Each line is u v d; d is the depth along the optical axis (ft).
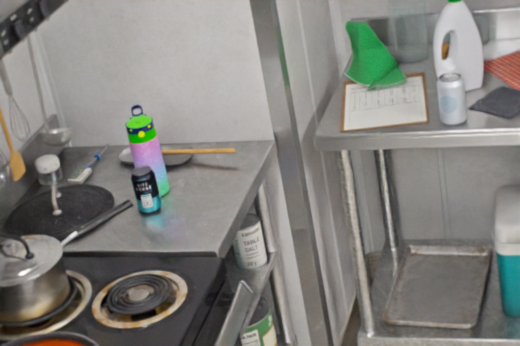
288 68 8.967
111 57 9.108
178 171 8.790
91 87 9.308
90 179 8.934
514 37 10.093
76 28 9.056
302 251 9.586
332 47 10.484
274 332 9.447
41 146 9.185
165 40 8.895
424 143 8.754
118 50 9.057
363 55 9.704
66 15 9.019
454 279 10.585
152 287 7.232
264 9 8.525
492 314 9.995
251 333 9.177
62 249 7.220
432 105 9.119
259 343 9.253
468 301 10.227
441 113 8.706
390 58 9.650
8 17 6.040
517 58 9.664
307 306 9.876
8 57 8.815
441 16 8.983
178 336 6.748
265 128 9.066
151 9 8.787
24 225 8.264
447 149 10.936
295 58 9.183
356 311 11.178
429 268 10.826
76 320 7.103
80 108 9.445
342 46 10.663
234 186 8.395
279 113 8.954
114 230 8.096
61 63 9.265
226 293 7.462
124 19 8.897
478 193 11.094
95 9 8.920
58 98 9.452
